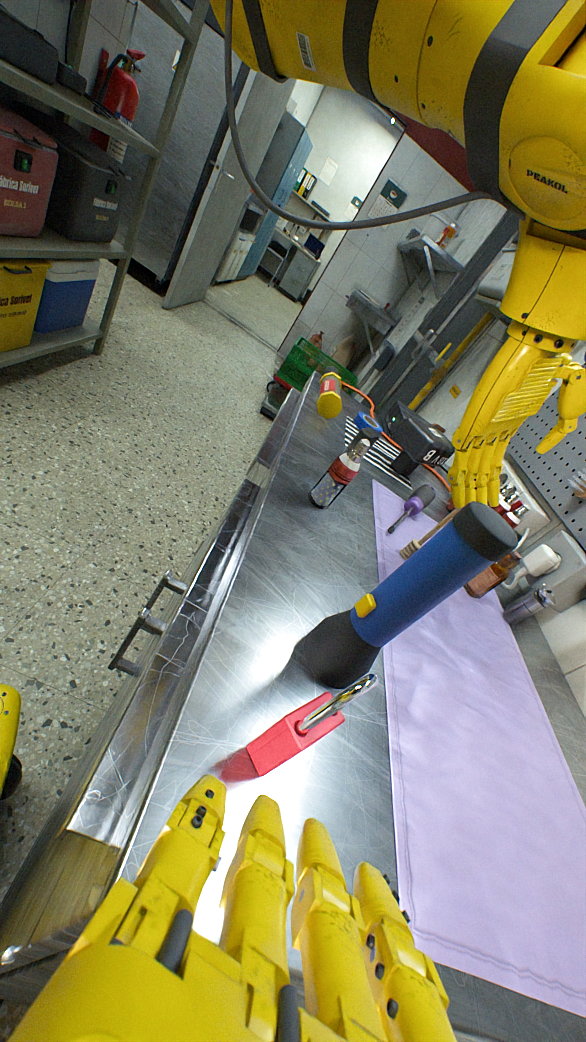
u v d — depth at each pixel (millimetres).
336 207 6700
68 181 1457
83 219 1568
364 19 253
